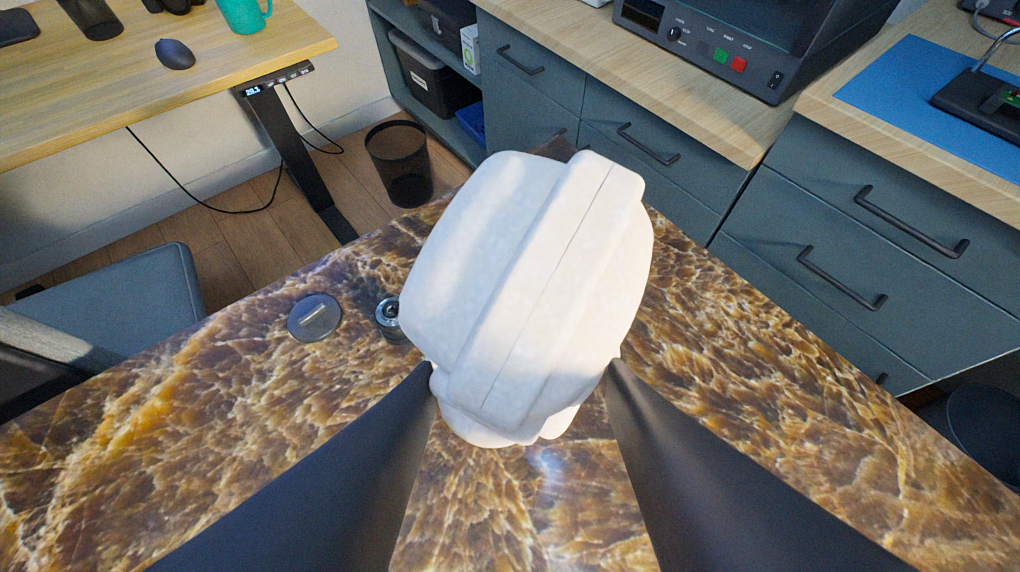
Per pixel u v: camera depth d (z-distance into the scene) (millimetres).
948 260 553
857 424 459
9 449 436
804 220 680
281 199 1662
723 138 688
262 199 1661
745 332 520
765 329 522
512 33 985
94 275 904
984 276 531
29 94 807
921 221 553
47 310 850
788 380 486
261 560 51
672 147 806
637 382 98
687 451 72
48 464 428
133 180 1463
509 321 78
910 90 557
